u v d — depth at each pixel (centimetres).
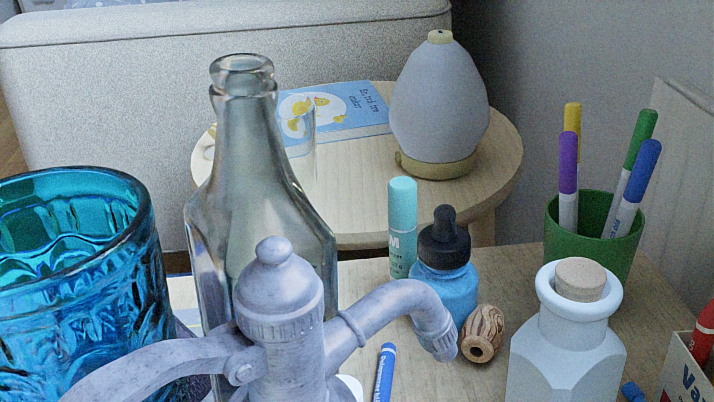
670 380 36.3
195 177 70.5
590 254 42.0
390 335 45.1
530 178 104.7
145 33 91.3
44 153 98.8
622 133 71.9
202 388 39.2
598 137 78.1
